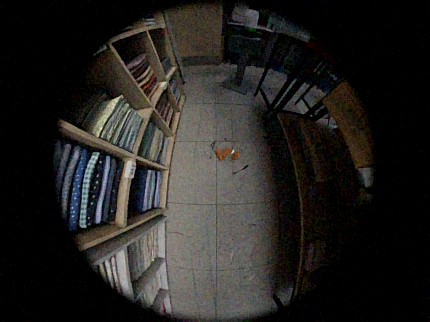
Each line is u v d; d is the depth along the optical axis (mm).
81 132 121
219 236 565
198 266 483
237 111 930
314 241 327
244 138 817
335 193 454
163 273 407
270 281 415
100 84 209
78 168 135
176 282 423
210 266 485
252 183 687
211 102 974
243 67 833
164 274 404
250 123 877
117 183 272
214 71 1276
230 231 576
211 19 625
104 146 198
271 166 732
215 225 590
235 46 1251
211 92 1043
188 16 568
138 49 272
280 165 736
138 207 400
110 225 218
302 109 1016
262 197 652
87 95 209
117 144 253
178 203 639
